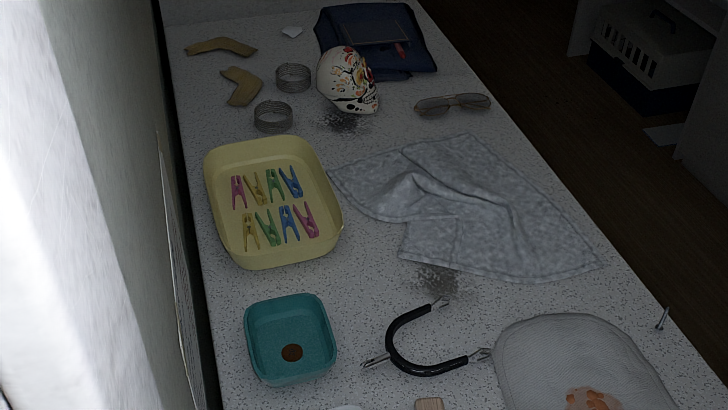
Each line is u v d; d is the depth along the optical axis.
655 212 2.416
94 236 0.139
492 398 0.797
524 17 3.553
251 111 1.240
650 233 2.335
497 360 0.831
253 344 0.831
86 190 0.140
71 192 0.123
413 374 0.811
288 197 1.058
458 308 0.898
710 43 2.762
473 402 0.792
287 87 1.282
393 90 1.300
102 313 0.133
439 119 1.229
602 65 3.077
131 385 0.153
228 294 0.911
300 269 0.947
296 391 0.800
